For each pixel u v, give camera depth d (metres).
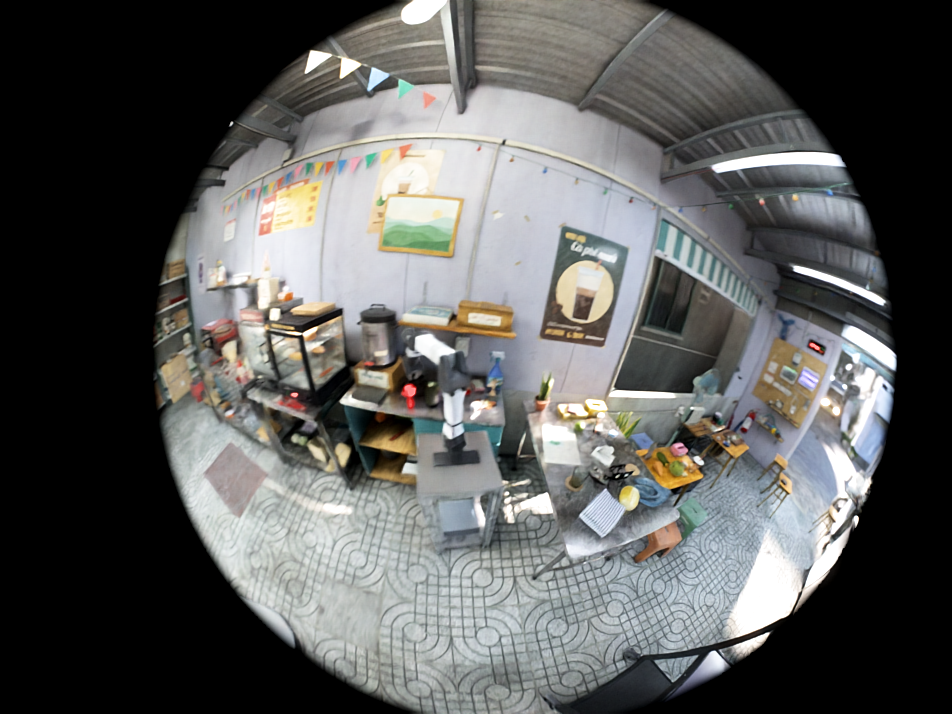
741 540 0.819
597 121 0.856
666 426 2.190
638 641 0.349
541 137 0.900
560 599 0.724
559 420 1.337
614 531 0.644
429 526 0.715
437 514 1.052
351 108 0.480
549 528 1.229
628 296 1.431
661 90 0.400
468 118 0.773
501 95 0.712
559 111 0.810
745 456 2.027
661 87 0.377
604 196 1.115
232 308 0.736
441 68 0.430
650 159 0.999
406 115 0.666
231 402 0.732
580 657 0.324
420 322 1.014
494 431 1.130
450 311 1.209
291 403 0.737
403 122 0.689
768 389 1.964
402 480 1.251
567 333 1.472
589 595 0.741
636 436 1.921
